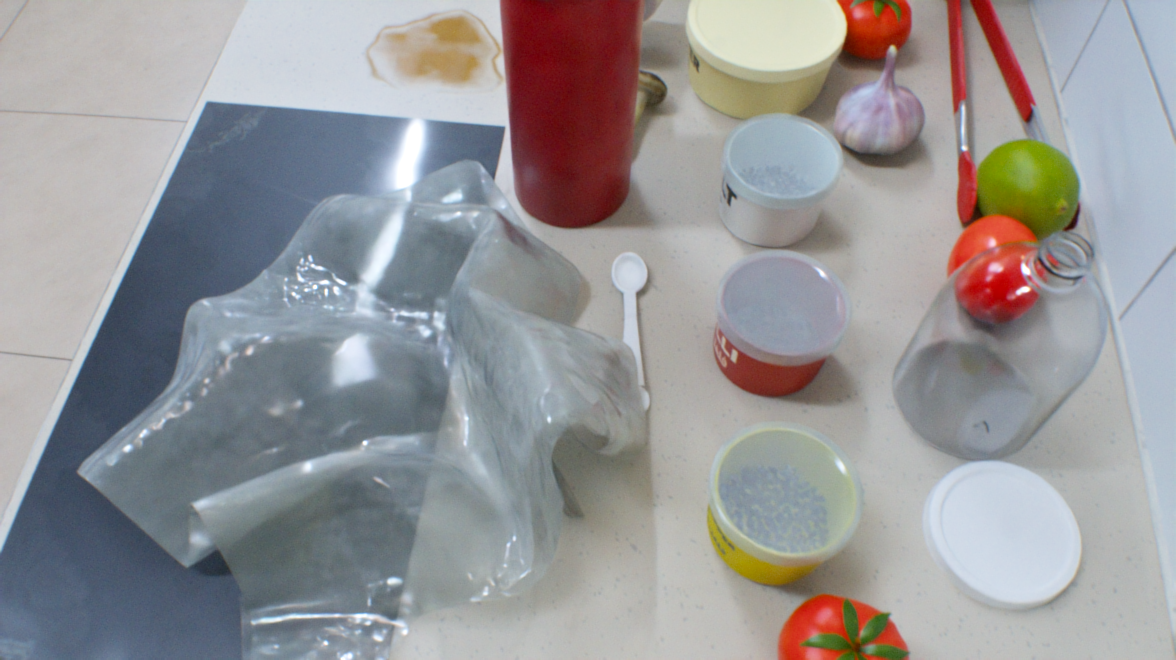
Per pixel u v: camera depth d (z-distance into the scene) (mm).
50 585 460
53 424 511
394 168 614
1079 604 451
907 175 608
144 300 556
